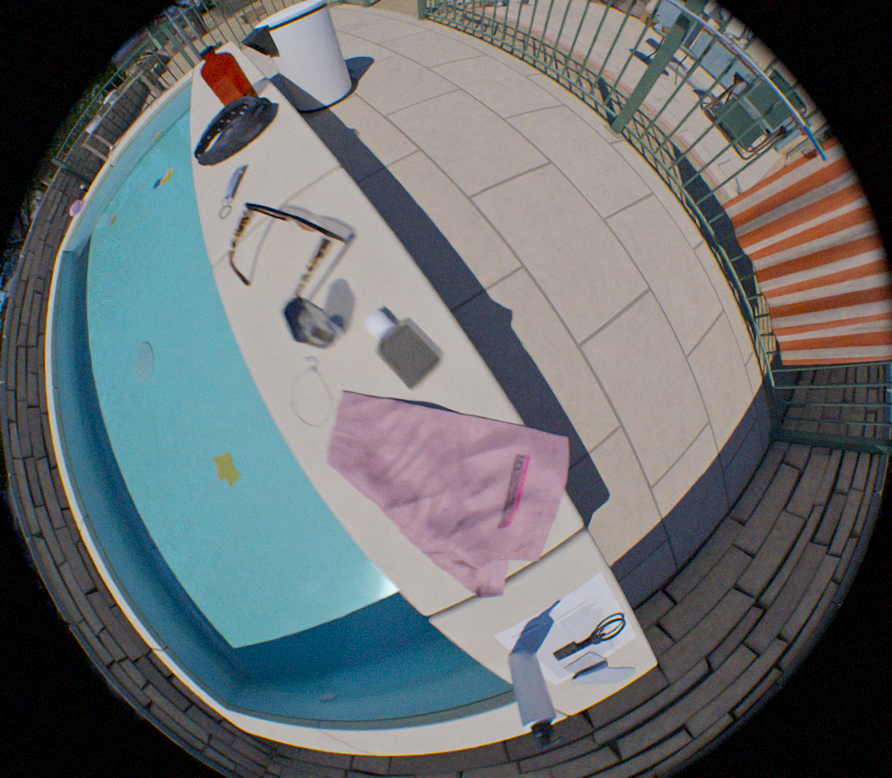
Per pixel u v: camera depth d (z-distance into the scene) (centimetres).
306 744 26.1
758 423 80.9
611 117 86.8
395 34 90.5
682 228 84.2
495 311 83.1
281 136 31.9
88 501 36.5
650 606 73.0
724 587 50.0
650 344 82.5
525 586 29.3
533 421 81.9
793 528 36.1
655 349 82.4
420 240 83.9
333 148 85.8
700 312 83.0
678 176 85.6
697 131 87.5
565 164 85.0
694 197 85.2
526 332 82.9
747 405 81.4
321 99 80.5
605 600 29.0
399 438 29.4
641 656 28.1
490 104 86.5
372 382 30.3
